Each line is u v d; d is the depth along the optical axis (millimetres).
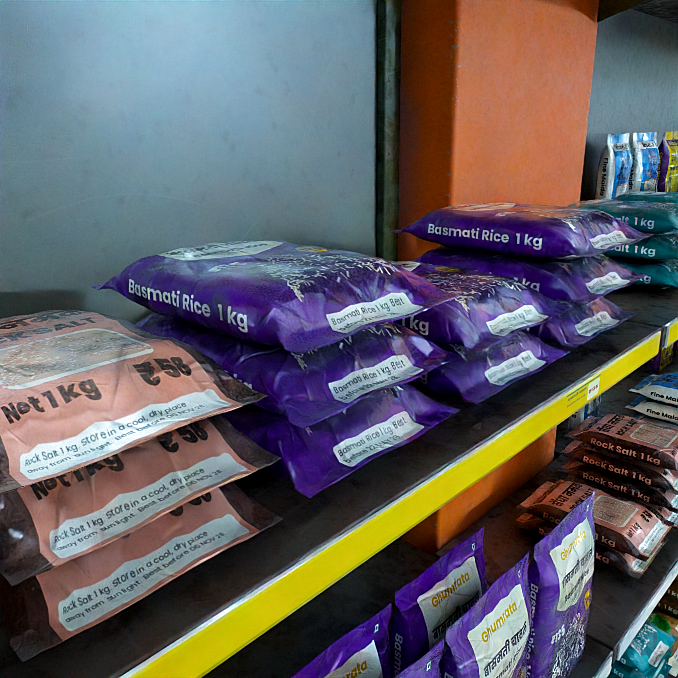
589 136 1439
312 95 831
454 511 1149
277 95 791
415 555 1111
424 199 976
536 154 1095
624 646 930
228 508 367
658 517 1104
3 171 586
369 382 430
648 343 718
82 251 654
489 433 501
